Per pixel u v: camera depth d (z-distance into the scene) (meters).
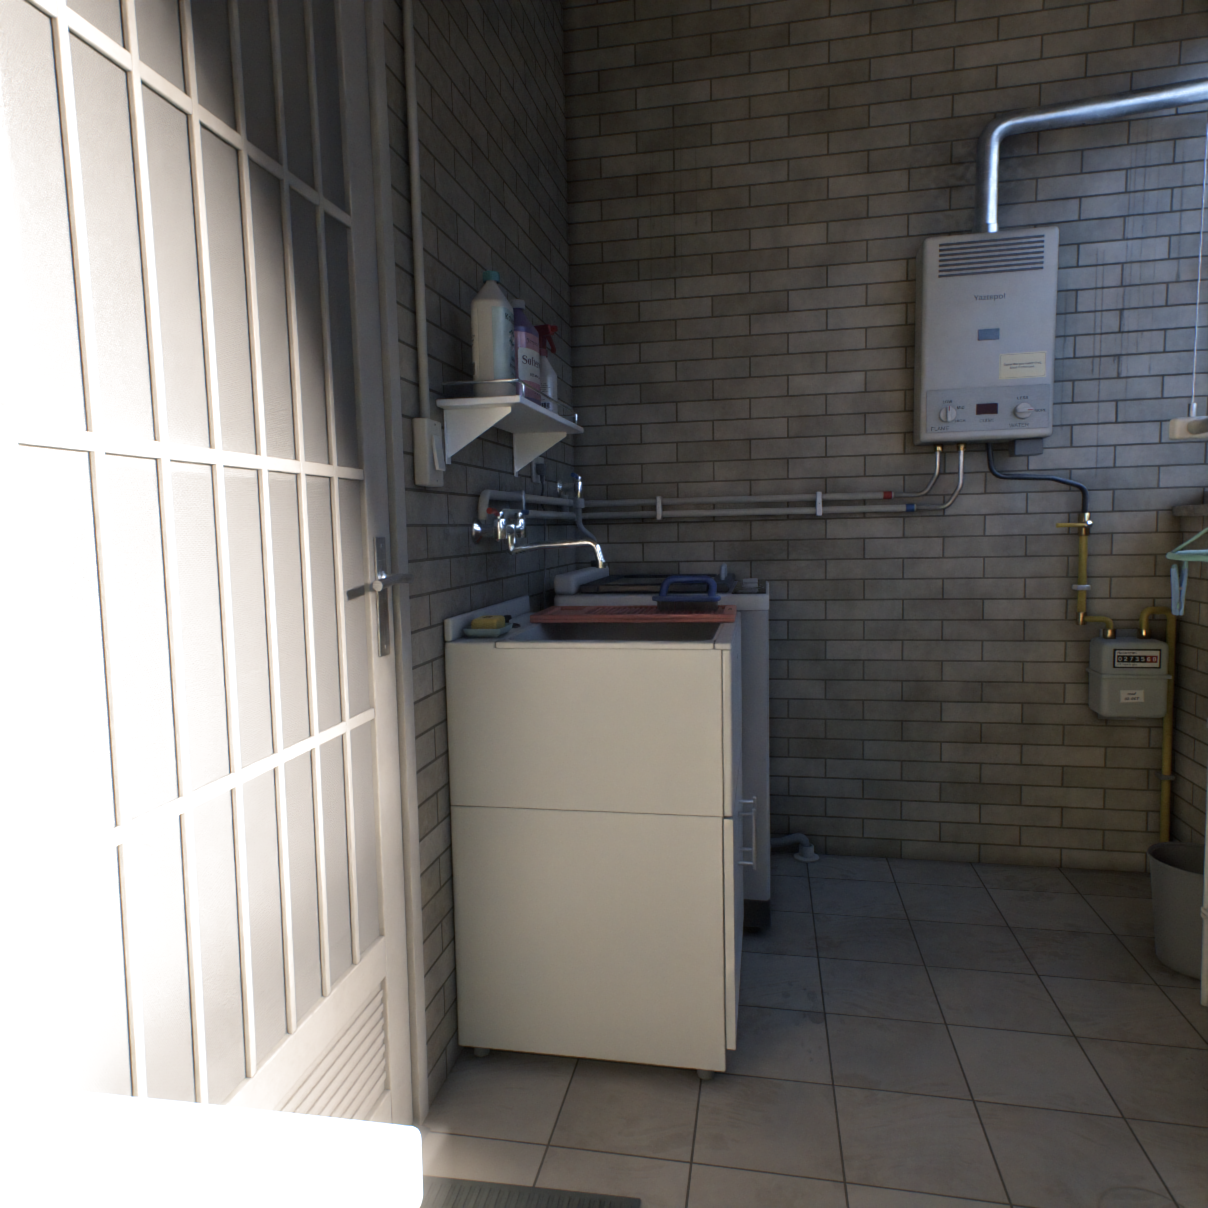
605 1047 1.731
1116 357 2.551
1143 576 2.590
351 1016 1.386
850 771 2.804
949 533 2.681
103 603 0.865
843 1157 1.501
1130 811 2.656
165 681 0.960
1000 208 2.573
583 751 1.683
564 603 2.300
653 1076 1.724
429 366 1.658
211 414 1.031
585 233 2.809
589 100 2.769
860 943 2.245
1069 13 2.496
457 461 1.804
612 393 2.839
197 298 1.018
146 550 0.932
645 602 2.258
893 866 2.737
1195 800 2.480
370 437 1.429
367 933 1.436
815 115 2.646
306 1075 1.253
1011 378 2.466
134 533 0.914
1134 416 2.556
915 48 2.578
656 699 1.646
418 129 1.616
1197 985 2.030
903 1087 1.680
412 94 1.547
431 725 1.659
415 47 1.606
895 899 2.501
